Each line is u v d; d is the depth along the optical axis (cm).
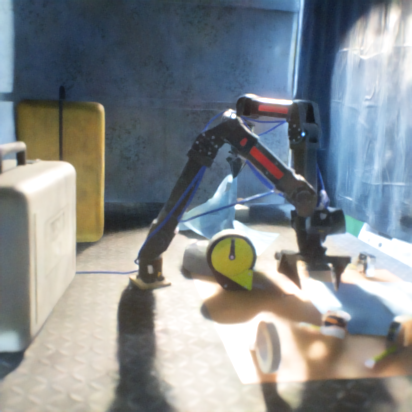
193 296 118.8
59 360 86.7
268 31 228.3
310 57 214.2
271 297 119.9
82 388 78.4
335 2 192.9
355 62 174.1
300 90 224.8
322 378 84.1
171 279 130.0
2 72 213.5
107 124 224.4
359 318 107.7
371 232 294.3
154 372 84.0
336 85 189.3
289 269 113.7
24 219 82.2
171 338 96.7
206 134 114.9
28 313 85.5
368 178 165.4
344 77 184.3
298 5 226.7
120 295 117.6
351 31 178.9
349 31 180.6
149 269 123.2
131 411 73.0
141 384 80.2
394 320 94.0
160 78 224.4
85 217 155.2
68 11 213.2
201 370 85.3
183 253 140.6
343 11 184.6
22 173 94.8
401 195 145.6
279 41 229.9
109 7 215.5
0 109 216.1
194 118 230.2
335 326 99.1
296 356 91.3
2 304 83.5
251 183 240.3
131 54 220.5
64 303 111.5
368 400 78.4
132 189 231.6
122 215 203.6
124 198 231.8
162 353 90.6
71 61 217.1
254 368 86.4
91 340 94.5
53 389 77.8
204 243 147.0
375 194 160.2
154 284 123.2
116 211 210.8
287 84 234.2
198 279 130.4
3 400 74.4
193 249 139.8
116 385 79.7
